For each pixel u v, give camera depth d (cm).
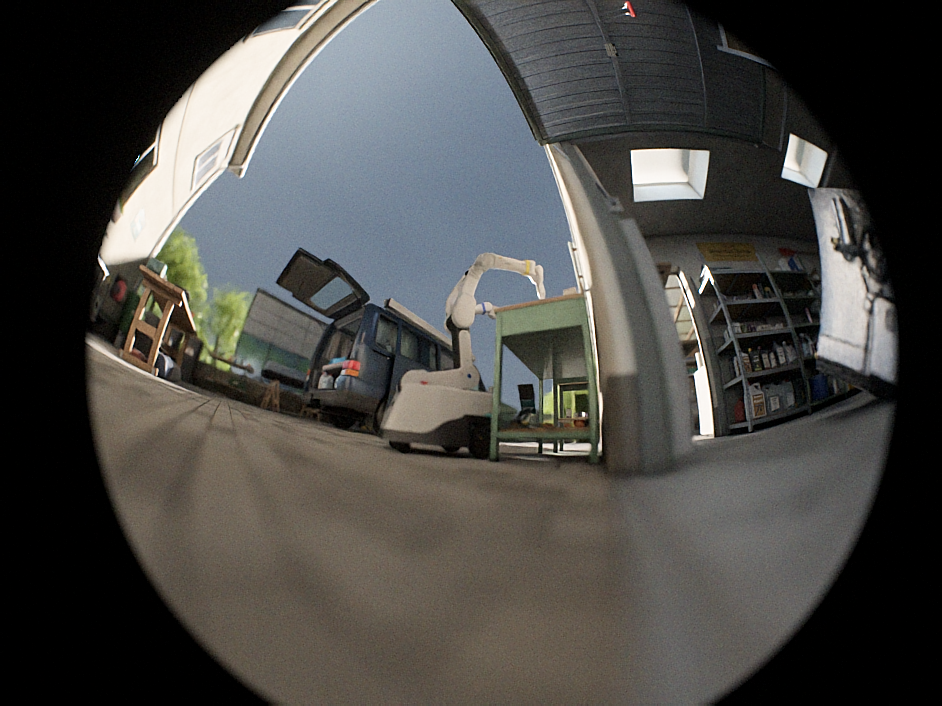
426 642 5.5
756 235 148.8
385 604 7.5
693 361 426.5
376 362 290.2
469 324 157.3
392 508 25.8
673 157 148.8
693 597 5.1
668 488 31.9
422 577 11.5
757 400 105.0
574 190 94.6
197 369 210.4
